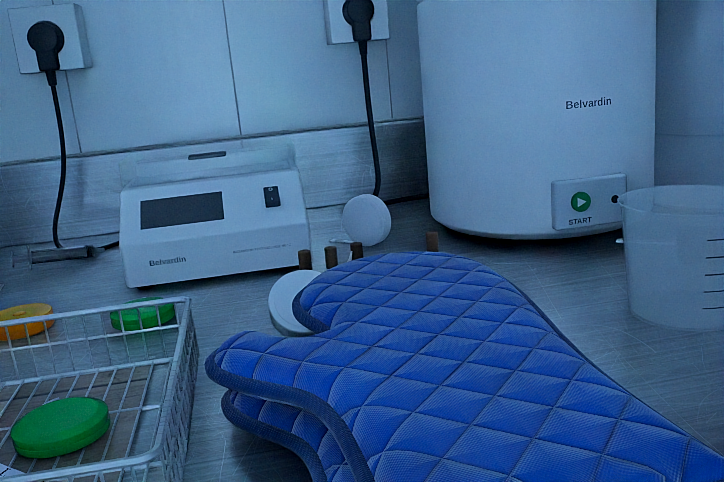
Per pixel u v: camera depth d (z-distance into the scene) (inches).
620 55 23.37
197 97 34.03
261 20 33.69
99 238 33.34
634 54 23.72
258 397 12.99
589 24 22.73
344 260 25.94
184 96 33.91
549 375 10.98
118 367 17.94
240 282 24.47
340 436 10.61
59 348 19.90
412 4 34.74
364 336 13.20
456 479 8.56
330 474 11.29
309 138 34.57
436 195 27.56
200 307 22.27
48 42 29.73
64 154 31.13
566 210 24.06
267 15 33.68
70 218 33.51
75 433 13.79
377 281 16.33
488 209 25.24
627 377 15.16
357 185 35.58
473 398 10.49
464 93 24.65
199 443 14.12
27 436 13.73
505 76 23.55
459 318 13.64
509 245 25.86
